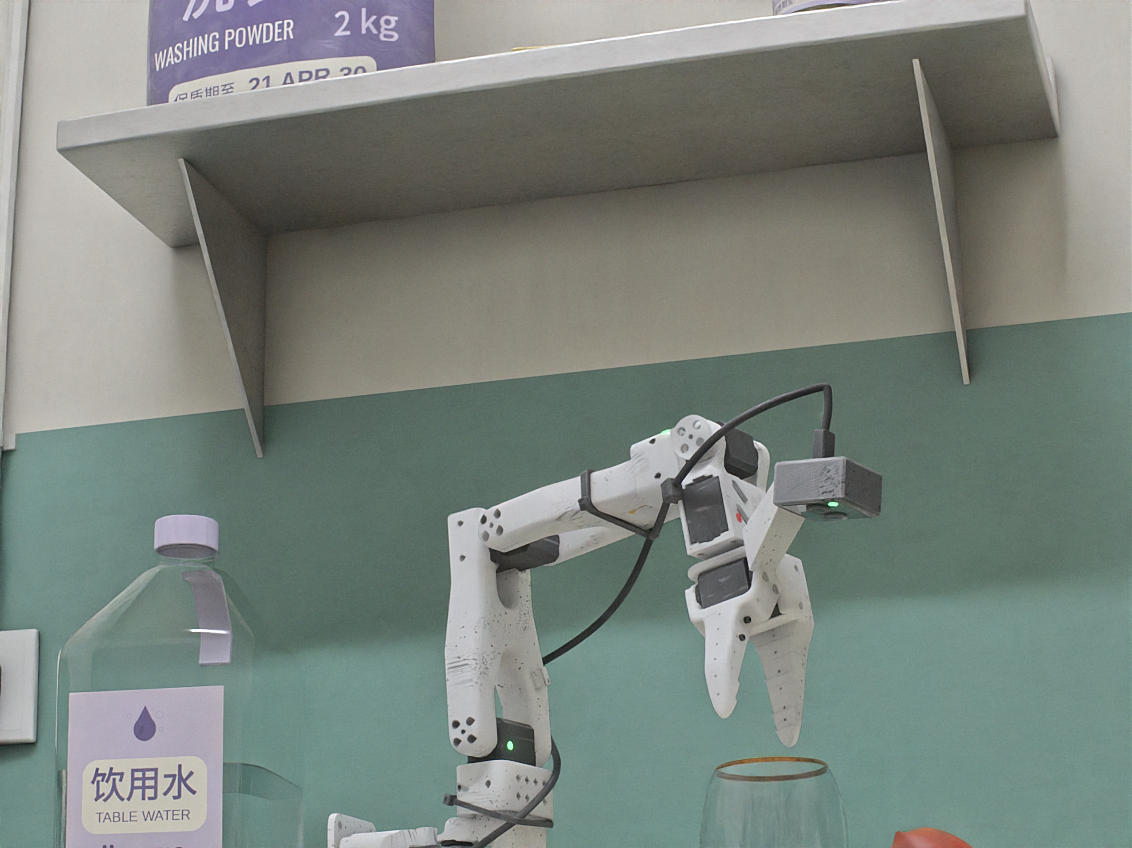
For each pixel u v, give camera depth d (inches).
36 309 79.26
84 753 65.46
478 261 75.60
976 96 69.15
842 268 72.49
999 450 69.75
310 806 72.14
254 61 72.57
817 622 69.75
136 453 76.85
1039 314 70.54
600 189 74.89
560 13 77.26
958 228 71.89
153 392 77.28
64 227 79.84
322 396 75.71
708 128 70.94
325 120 69.91
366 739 72.27
